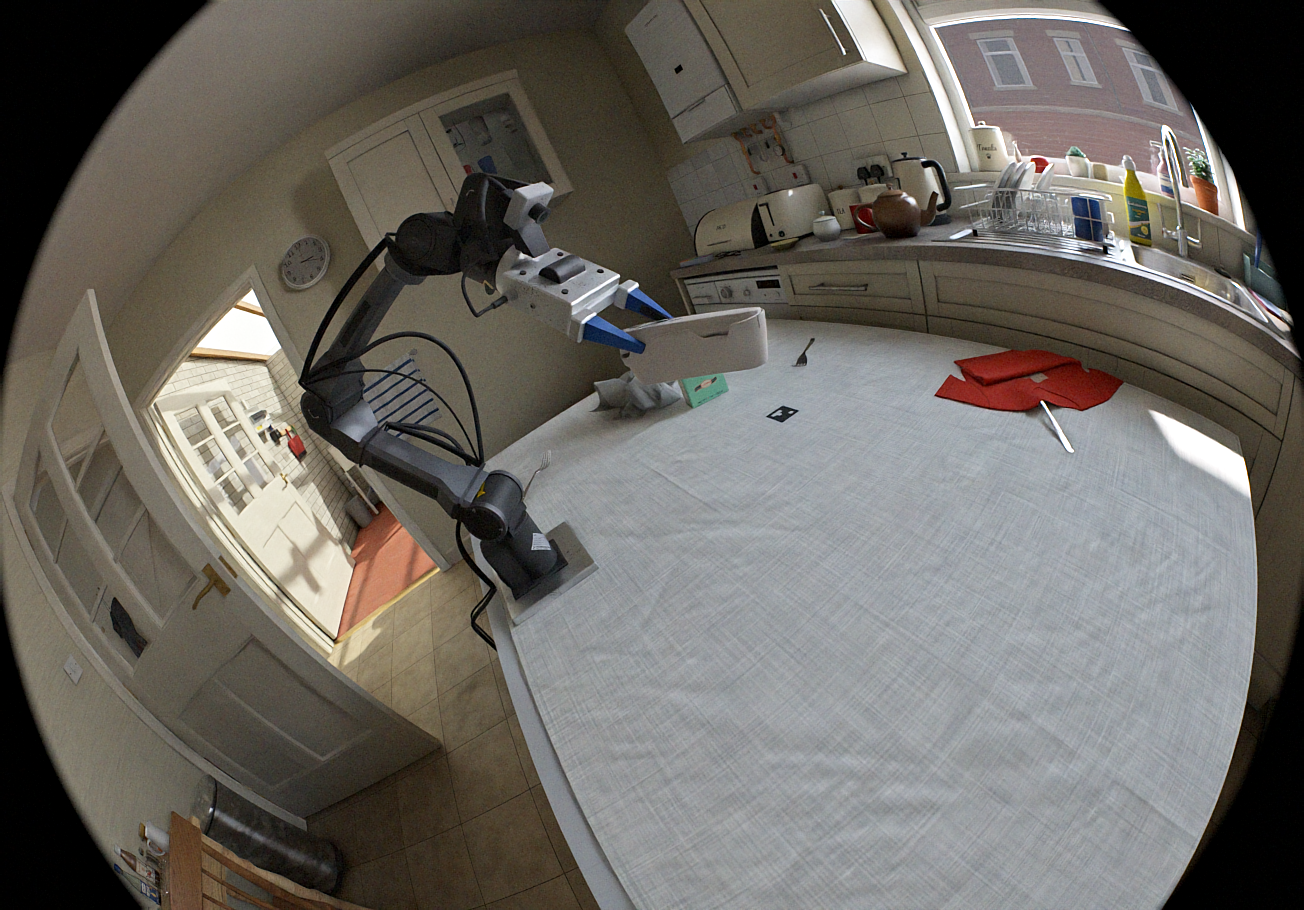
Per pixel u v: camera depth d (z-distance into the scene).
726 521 0.538
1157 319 0.264
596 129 1.682
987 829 0.149
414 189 1.224
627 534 0.599
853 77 0.710
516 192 0.258
